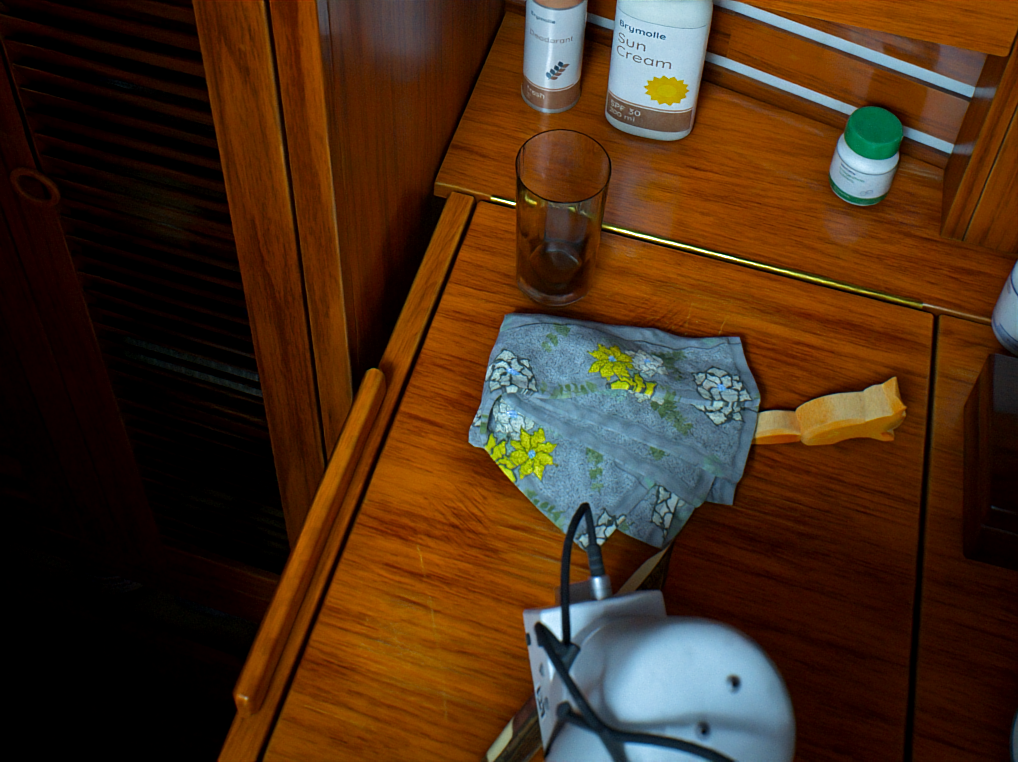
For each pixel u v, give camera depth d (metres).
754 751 0.518
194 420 1.070
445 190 1.065
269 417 1.021
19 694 1.505
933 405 0.922
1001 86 0.912
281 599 0.795
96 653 1.516
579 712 0.548
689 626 0.539
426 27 0.945
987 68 0.970
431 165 1.052
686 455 0.861
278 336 0.939
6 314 1.044
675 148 1.088
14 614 1.516
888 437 0.896
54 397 1.115
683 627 0.539
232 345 0.974
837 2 0.907
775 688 0.530
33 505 1.286
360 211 0.877
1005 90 0.913
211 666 1.426
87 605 1.462
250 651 0.777
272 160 0.807
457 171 1.070
